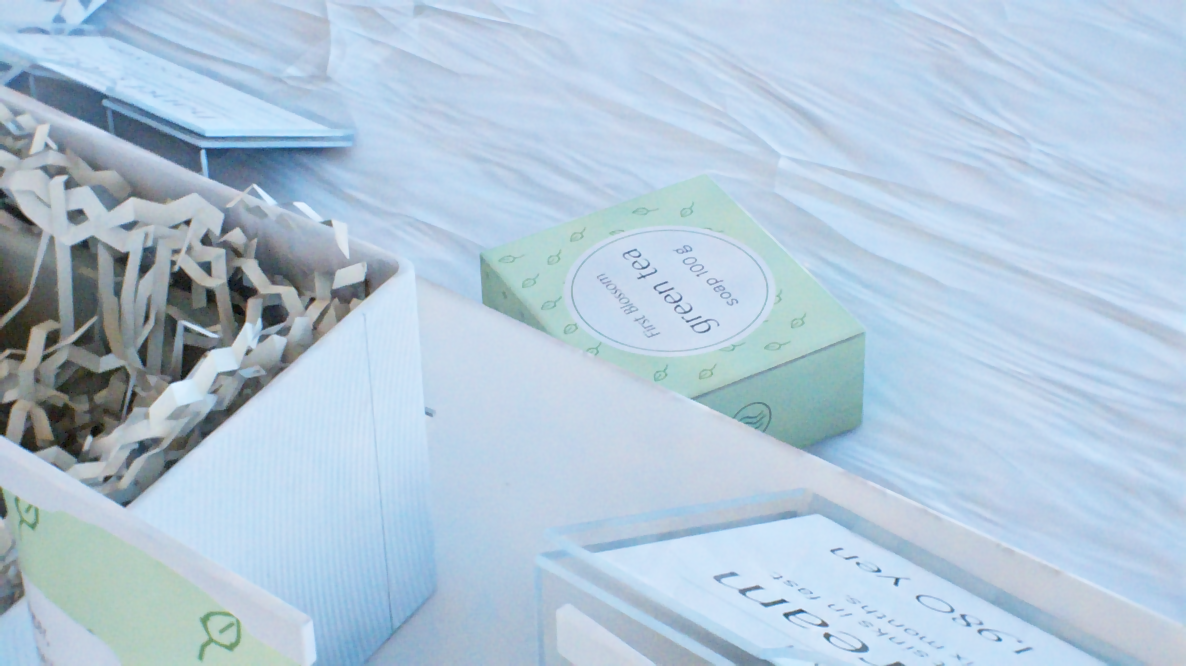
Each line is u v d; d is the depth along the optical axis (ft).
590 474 1.621
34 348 1.468
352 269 1.417
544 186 2.927
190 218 1.475
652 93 3.052
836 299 2.595
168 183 1.487
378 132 3.004
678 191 2.724
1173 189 2.904
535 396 1.674
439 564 1.566
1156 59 3.086
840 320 2.570
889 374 2.688
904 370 2.692
